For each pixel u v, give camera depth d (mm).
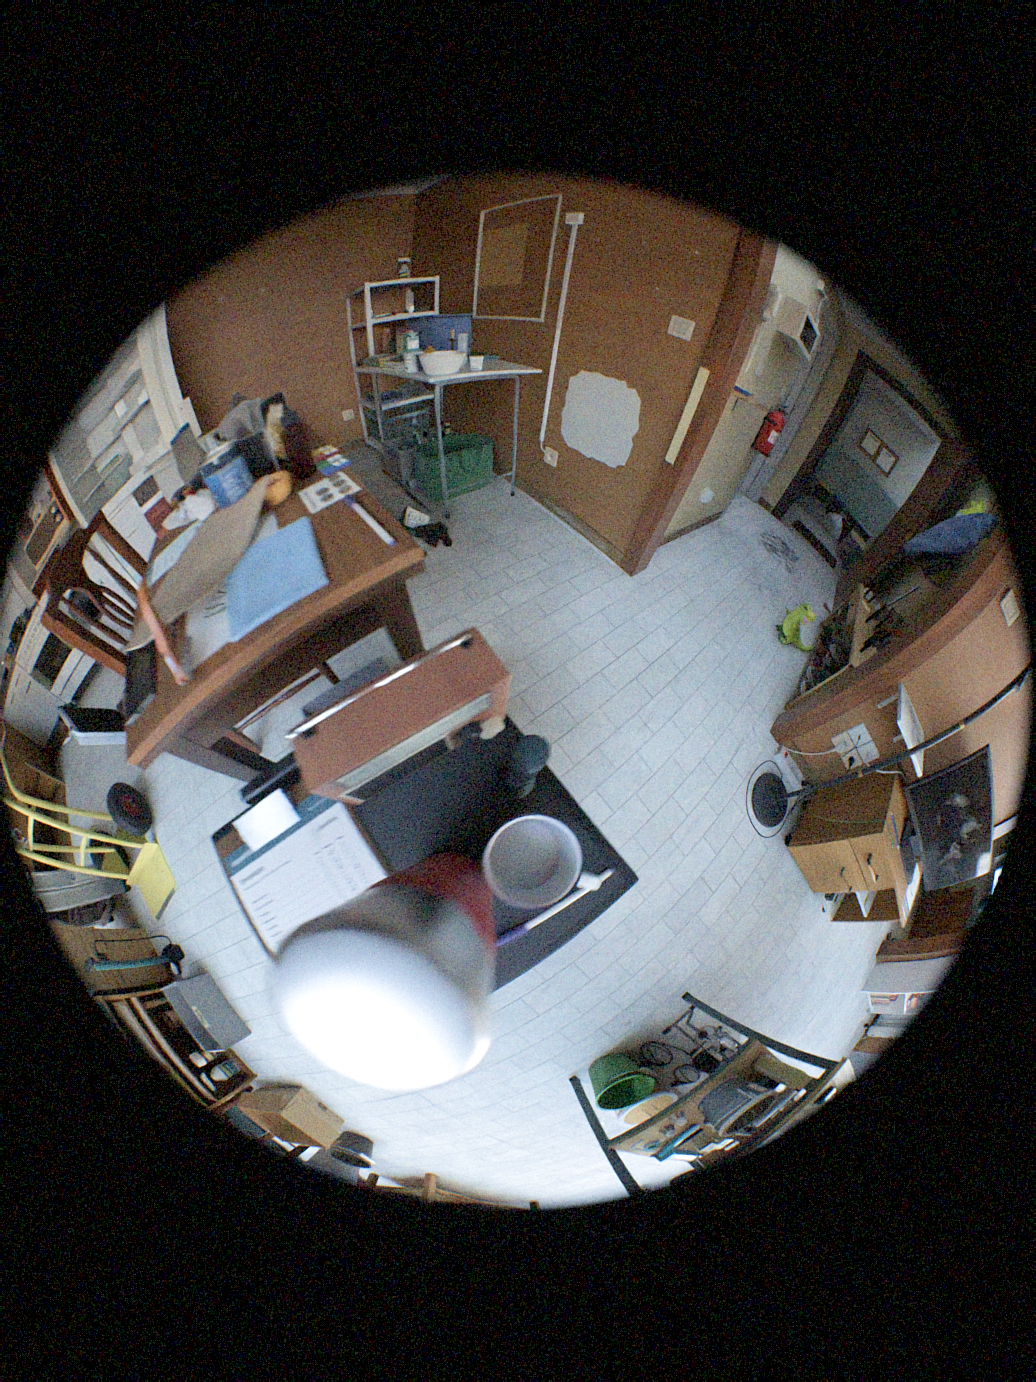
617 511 1213
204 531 334
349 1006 53
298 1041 442
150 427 335
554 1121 356
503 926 283
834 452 1821
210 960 506
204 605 275
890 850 381
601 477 1158
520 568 1329
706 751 1038
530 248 370
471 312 858
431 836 320
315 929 63
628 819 925
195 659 243
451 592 1245
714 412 623
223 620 267
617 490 1140
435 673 272
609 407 882
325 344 963
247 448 355
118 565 707
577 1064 525
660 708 1098
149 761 212
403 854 308
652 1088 340
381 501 1511
